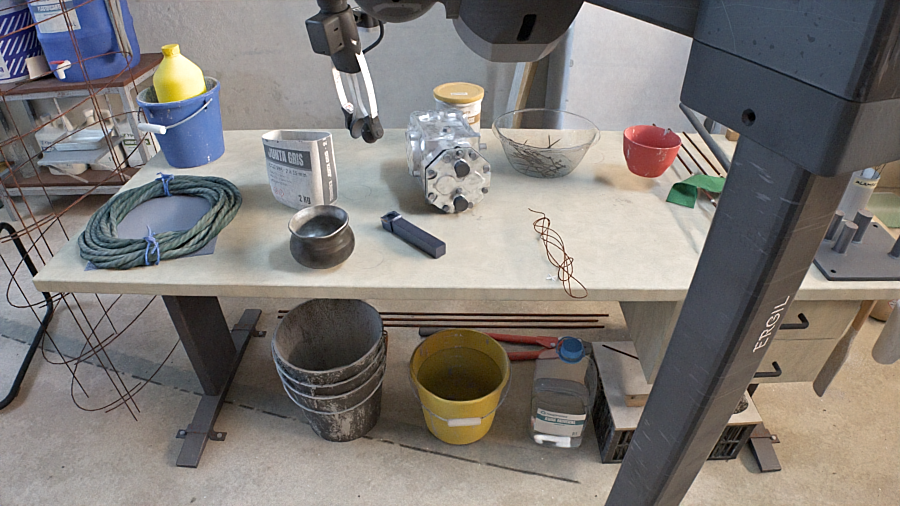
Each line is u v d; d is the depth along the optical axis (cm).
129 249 95.0
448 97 127.4
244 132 146.8
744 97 17.7
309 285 91.5
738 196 21.2
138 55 216.8
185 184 115.4
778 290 21.9
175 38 230.6
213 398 151.7
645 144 119.8
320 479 135.0
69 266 96.1
